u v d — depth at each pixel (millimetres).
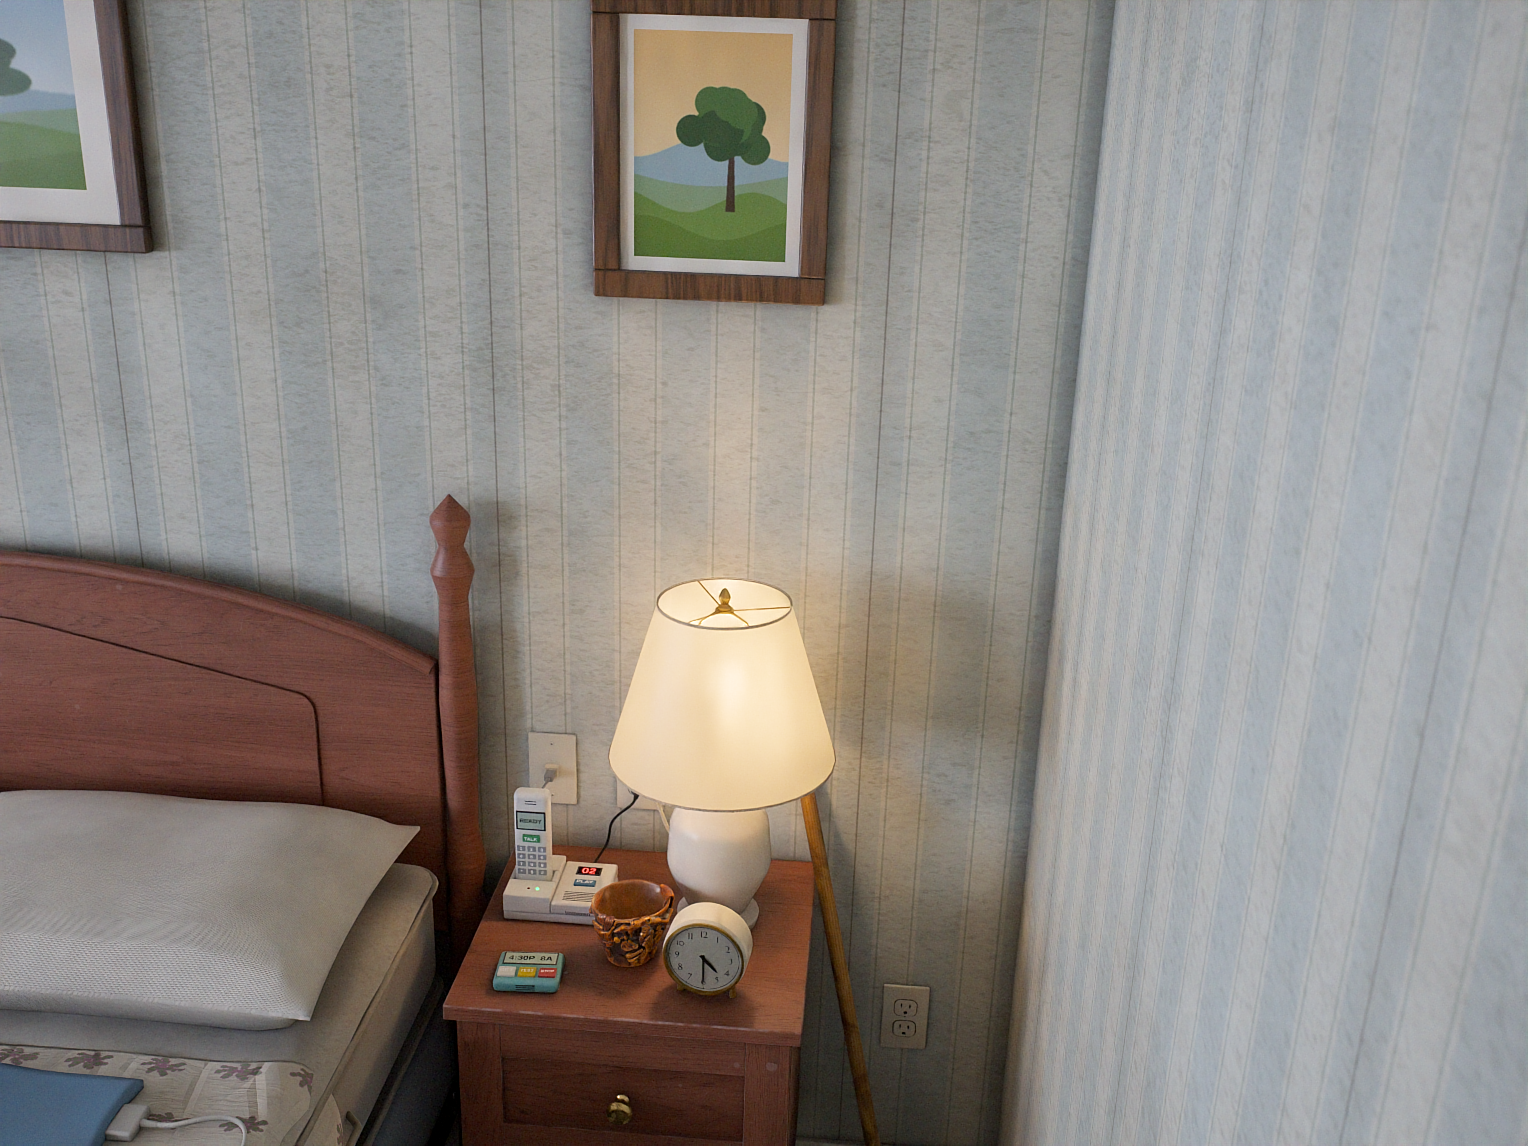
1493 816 618
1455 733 662
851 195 1914
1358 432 816
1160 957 1249
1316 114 931
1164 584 1319
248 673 2160
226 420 2089
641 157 1909
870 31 1845
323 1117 1754
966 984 2308
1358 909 774
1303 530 909
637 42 1861
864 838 2234
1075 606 1862
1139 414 1490
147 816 2056
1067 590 1943
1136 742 1409
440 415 2061
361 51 1902
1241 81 1135
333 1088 1775
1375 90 820
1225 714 1075
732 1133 1952
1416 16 762
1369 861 762
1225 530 1106
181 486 2129
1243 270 1096
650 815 2251
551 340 2012
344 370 2050
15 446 2129
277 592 2174
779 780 1888
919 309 1957
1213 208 1207
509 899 2064
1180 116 1365
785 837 2245
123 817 2048
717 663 1857
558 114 1909
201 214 1992
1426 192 734
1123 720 1484
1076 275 1926
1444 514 688
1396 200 776
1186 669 1212
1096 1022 1542
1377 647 767
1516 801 597
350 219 1978
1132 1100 1333
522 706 2205
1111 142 1778
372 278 2002
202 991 1790
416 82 1910
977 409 1997
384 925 2061
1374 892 752
